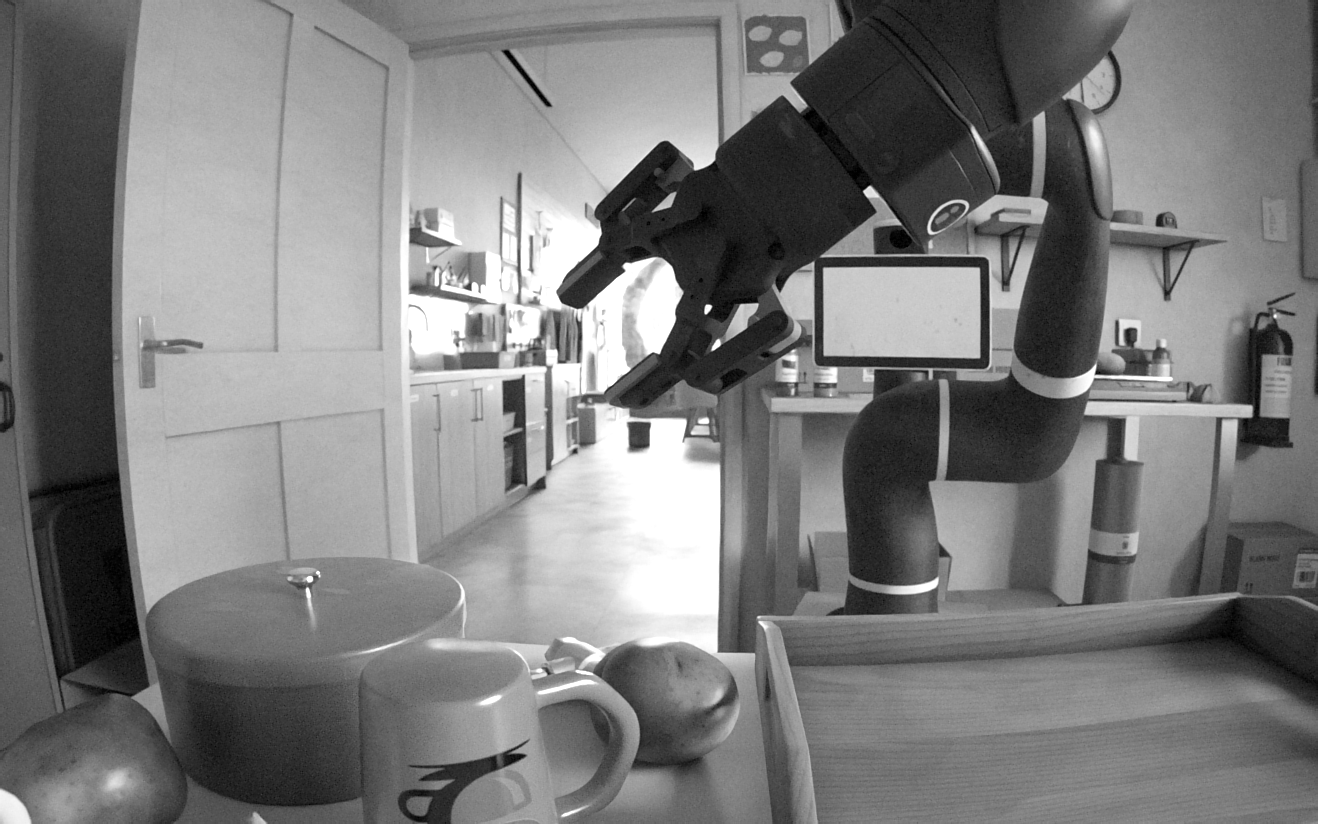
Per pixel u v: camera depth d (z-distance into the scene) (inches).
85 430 76.30
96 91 73.09
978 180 11.49
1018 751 14.50
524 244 265.45
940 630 19.77
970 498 85.20
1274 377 72.69
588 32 86.45
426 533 129.49
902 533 38.81
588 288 16.31
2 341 47.61
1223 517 59.75
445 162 191.79
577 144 334.00
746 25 82.39
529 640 97.60
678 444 320.50
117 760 10.21
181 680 12.95
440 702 9.73
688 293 14.07
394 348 89.42
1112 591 71.80
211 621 14.33
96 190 75.45
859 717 16.90
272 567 18.75
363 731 10.12
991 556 85.54
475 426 155.30
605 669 15.55
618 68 239.15
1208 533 60.80
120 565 76.65
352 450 82.40
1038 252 28.22
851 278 39.96
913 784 13.72
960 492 85.28
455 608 16.29
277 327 68.77
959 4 10.72
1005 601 77.98
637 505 189.60
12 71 46.12
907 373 39.02
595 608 111.00
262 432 67.73
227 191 60.89
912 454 35.64
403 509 92.12
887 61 11.40
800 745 11.97
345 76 76.09
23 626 49.08
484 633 99.76
